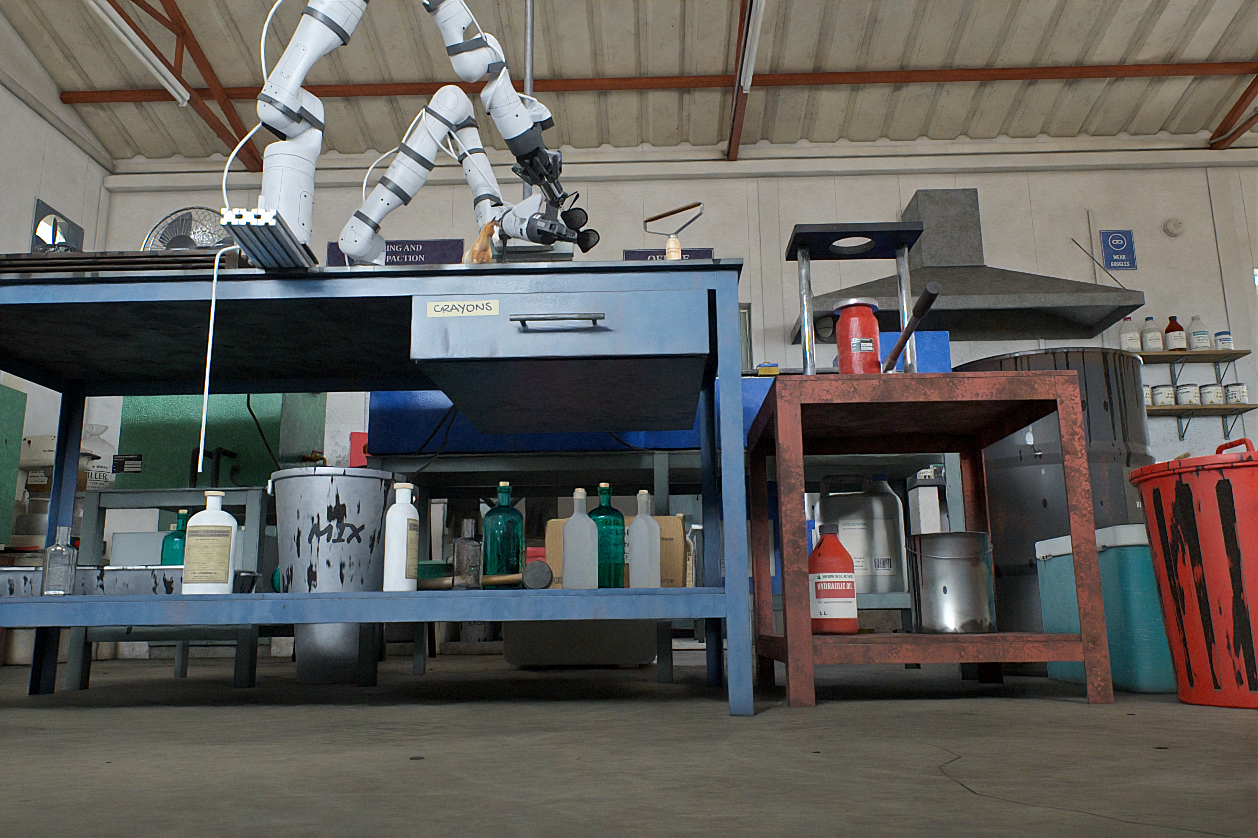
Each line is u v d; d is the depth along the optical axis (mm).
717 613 1619
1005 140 5982
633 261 1729
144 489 2550
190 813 815
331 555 1865
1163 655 1918
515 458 2550
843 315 2157
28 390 5239
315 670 2597
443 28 1893
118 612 1644
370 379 2471
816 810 794
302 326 2052
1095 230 5847
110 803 866
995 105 5728
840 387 1836
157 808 839
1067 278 5789
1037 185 5916
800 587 1761
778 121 5838
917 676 2566
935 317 5753
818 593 2017
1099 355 2620
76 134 5669
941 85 5619
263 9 5090
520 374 1818
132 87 5593
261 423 2706
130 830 750
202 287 1761
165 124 5828
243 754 1184
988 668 2296
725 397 1694
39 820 794
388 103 5701
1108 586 2026
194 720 1620
